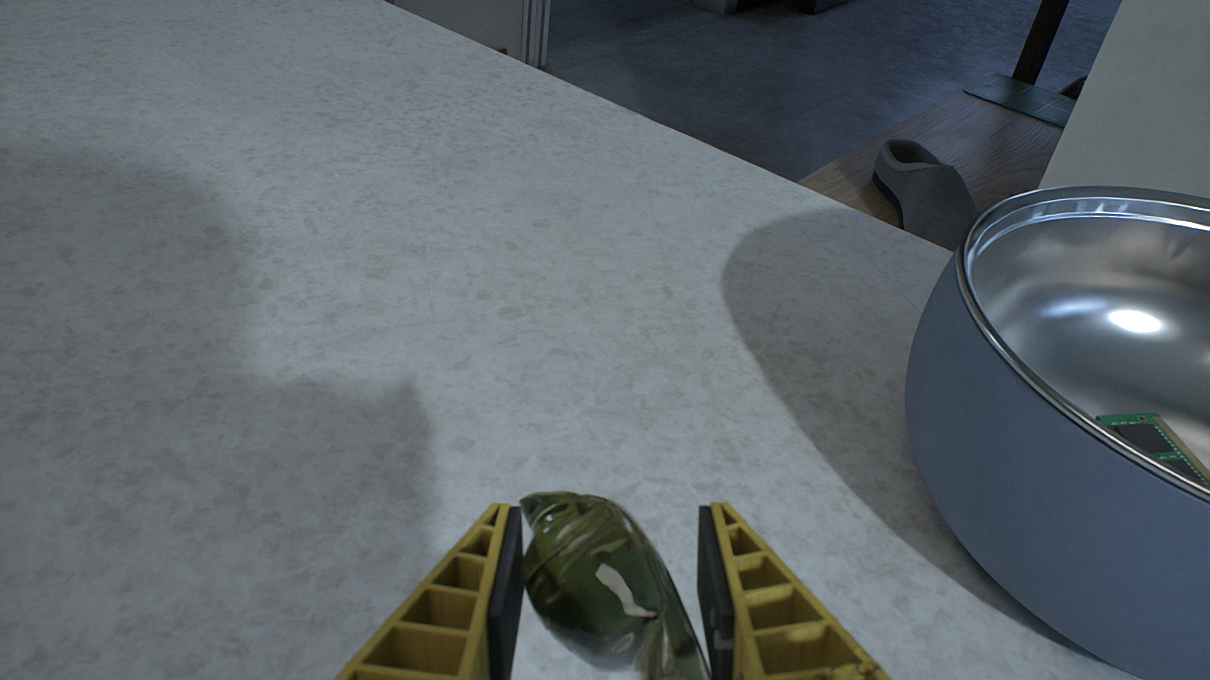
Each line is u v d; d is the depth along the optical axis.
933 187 1.052
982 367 0.287
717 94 2.547
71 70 0.585
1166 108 0.715
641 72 2.616
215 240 0.452
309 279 0.435
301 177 0.510
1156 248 0.388
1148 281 0.396
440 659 0.122
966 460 0.294
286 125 0.557
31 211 0.455
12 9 0.651
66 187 0.476
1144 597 0.257
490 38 2.327
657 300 0.452
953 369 0.301
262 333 0.400
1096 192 0.375
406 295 0.433
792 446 0.378
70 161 0.497
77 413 0.351
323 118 0.570
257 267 0.438
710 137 2.319
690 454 0.368
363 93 0.605
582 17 2.933
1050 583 0.278
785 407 0.397
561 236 0.490
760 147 2.303
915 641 0.309
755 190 0.555
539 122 0.599
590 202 0.522
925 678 0.298
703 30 2.957
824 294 0.472
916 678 0.297
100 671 0.270
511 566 0.140
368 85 0.616
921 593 0.325
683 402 0.393
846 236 0.522
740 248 0.500
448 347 0.406
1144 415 0.377
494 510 0.154
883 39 3.072
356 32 0.689
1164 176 0.734
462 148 0.558
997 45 3.144
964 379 0.295
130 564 0.300
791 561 0.330
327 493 0.332
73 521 0.311
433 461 0.350
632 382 0.400
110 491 0.323
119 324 0.394
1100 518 0.258
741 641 0.121
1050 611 0.286
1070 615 0.279
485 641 0.125
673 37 2.875
